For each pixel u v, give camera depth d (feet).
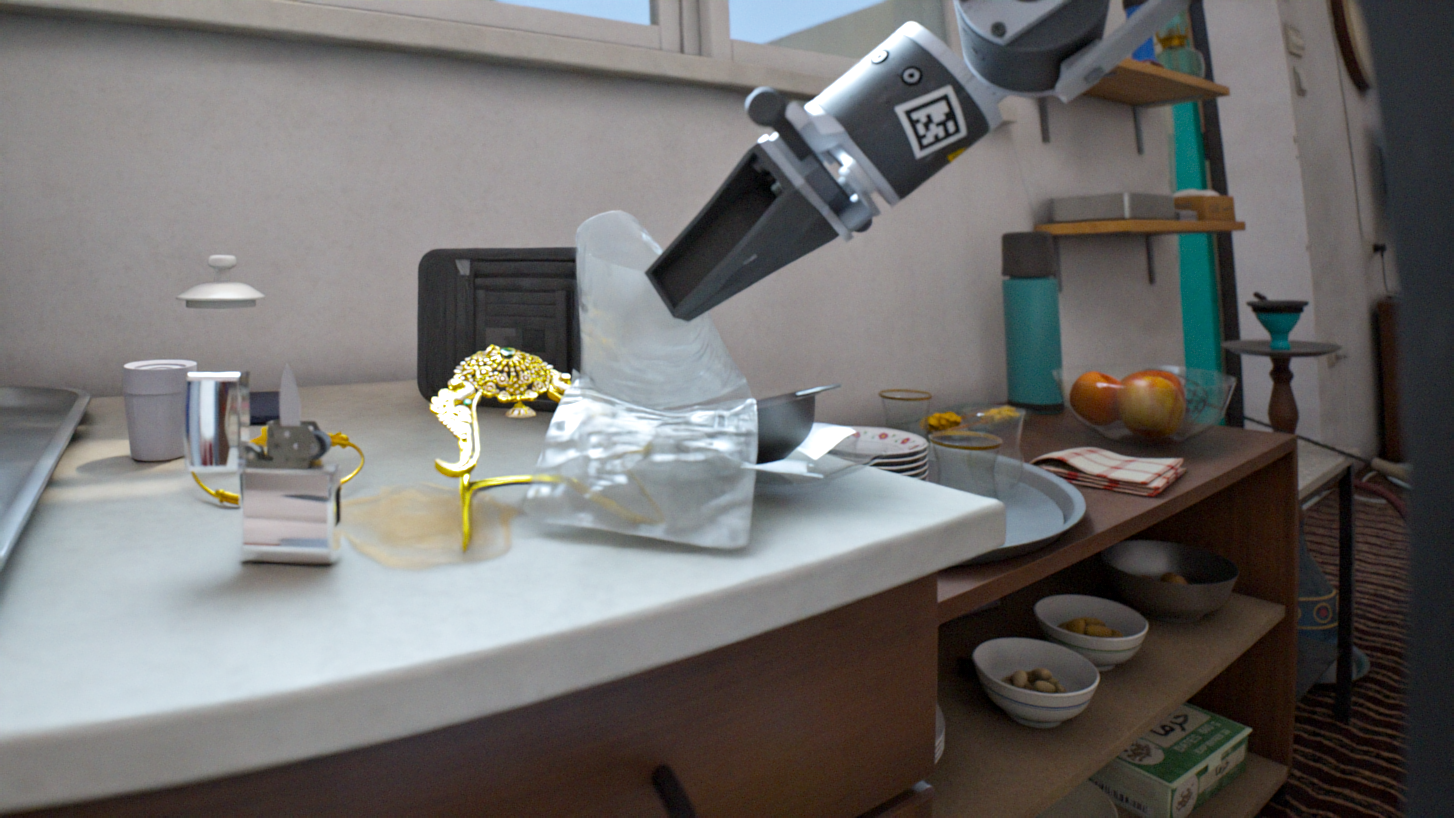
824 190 1.000
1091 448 2.500
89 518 1.033
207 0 2.184
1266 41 6.591
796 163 0.941
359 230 2.404
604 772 0.845
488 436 1.601
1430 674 0.243
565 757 0.826
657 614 0.794
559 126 2.774
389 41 2.424
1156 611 2.533
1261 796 2.270
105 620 0.731
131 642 0.690
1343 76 7.405
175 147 2.188
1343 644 2.981
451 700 0.683
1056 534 1.733
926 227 3.626
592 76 2.864
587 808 0.829
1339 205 6.809
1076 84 0.906
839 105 0.980
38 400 1.742
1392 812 2.335
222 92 2.267
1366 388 6.772
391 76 2.513
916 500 1.114
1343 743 2.778
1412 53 0.270
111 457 1.365
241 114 2.284
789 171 0.941
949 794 1.763
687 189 2.997
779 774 0.956
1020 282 3.410
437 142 2.557
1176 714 2.614
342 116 2.424
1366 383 6.784
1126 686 2.153
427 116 2.552
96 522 1.019
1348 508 3.056
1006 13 0.895
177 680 0.628
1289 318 3.702
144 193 2.135
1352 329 6.670
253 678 0.640
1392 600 3.938
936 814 1.694
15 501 0.930
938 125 0.923
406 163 2.500
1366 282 7.058
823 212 1.043
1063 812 2.274
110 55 2.136
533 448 1.498
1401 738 2.729
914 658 1.093
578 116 2.815
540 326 1.879
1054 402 3.289
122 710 0.575
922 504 1.094
